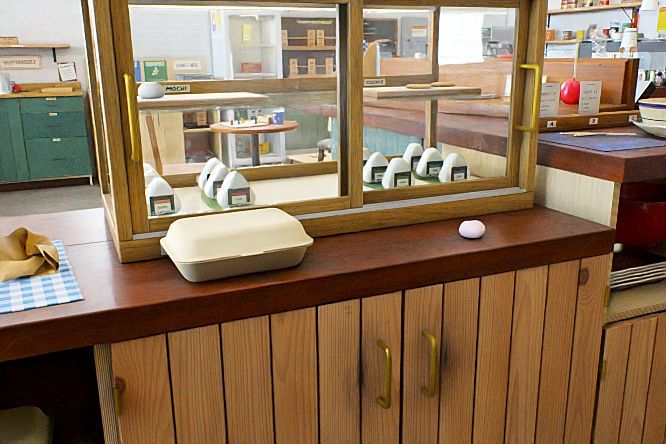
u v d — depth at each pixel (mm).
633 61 1855
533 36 1295
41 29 6149
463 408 1184
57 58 6264
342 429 1082
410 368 1110
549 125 1581
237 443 1004
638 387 1380
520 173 1381
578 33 6973
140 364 907
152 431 940
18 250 1026
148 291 932
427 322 1101
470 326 1143
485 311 1149
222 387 971
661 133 1446
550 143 1394
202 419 969
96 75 1338
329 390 1051
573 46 7263
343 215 1204
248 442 1012
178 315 910
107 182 1398
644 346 1355
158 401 932
